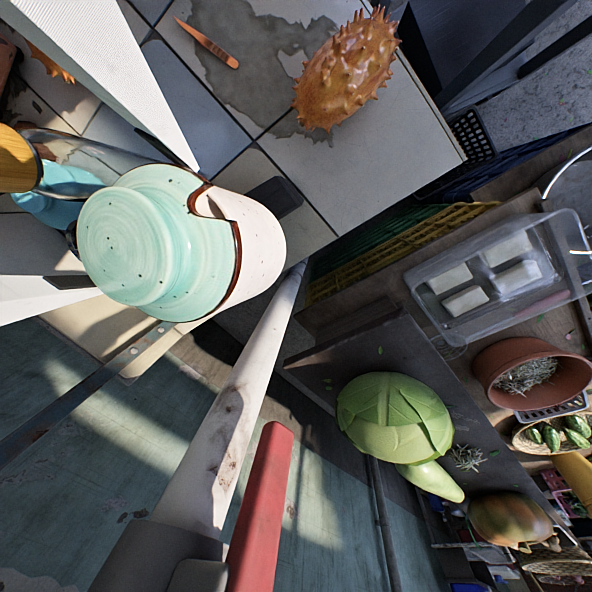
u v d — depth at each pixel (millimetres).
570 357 479
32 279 85
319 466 1297
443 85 544
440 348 579
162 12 224
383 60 184
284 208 259
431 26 489
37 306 82
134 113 63
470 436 426
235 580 52
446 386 365
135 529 70
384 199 297
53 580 421
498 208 405
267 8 213
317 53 185
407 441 251
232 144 286
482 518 495
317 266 1012
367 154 273
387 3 481
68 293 92
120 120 284
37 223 358
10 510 440
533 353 461
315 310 569
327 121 222
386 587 1056
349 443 1708
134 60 53
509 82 592
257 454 87
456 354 583
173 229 86
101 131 294
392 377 308
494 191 581
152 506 632
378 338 332
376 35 169
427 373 355
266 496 72
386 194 293
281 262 158
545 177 500
